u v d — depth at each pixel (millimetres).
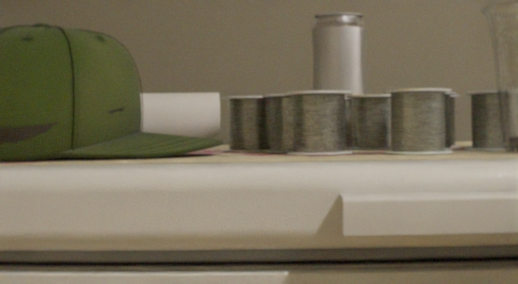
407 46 1274
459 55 1272
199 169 572
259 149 816
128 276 572
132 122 723
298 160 624
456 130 1276
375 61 1276
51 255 589
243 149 816
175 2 1284
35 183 568
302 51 1280
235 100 819
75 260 589
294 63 1281
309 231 561
